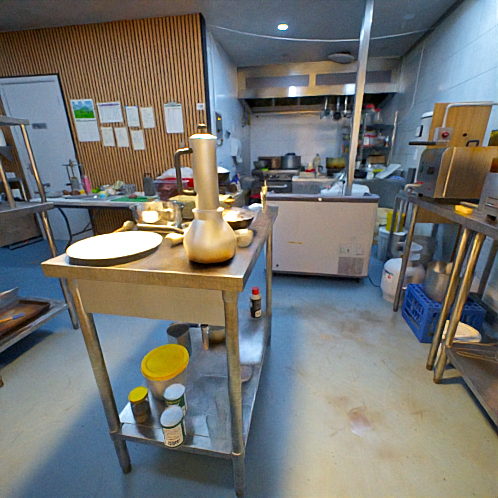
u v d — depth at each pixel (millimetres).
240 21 2818
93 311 755
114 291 717
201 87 2867
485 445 1107
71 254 688
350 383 1411
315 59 3945
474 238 1134
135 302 718
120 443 954
